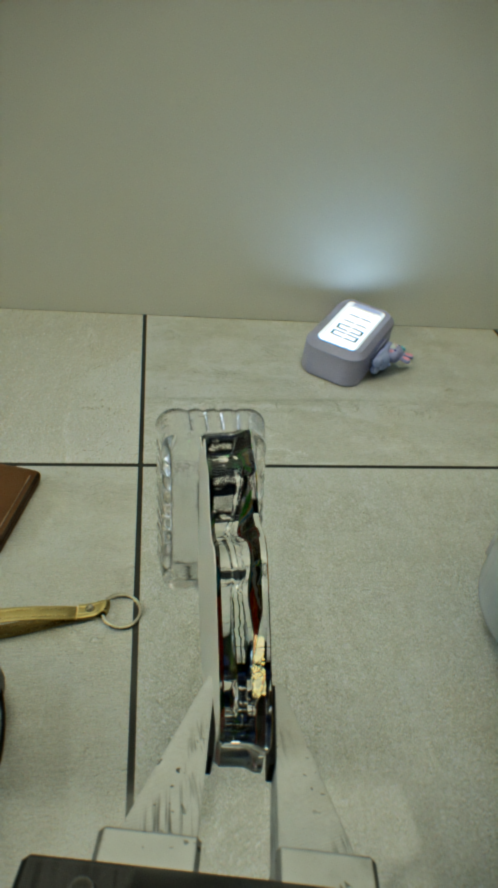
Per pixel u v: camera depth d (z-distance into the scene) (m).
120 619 0.514
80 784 0.421
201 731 0.205
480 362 0.861
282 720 0.214
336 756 0.453
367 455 0.695
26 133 0.696
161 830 0.173
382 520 0.626
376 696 0.490
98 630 0.504
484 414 0.774
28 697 0.459
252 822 0.416
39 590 0.525
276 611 0.536
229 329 0.851
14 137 0.697
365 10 0.656
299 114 0.712
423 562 0.593
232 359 0.800
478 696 0.500
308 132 0.726
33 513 0.583
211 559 0.225
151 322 0.842
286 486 0.646
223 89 0.688
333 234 0.808
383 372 0.817
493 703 0.497
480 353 0.878
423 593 0.567
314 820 0.182
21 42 0.642
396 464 0.689
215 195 0.760
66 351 0.773
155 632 0.509
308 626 0.528
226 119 0.708
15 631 0.494
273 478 0.652
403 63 0.691
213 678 0.217
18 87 0.667
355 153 0.746
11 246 0.774
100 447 0.657
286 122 0.716
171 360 0.784
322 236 0.809
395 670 0.508
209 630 0.239
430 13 0.664
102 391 0.724
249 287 0.844
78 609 0.507
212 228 0.786
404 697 0.492
